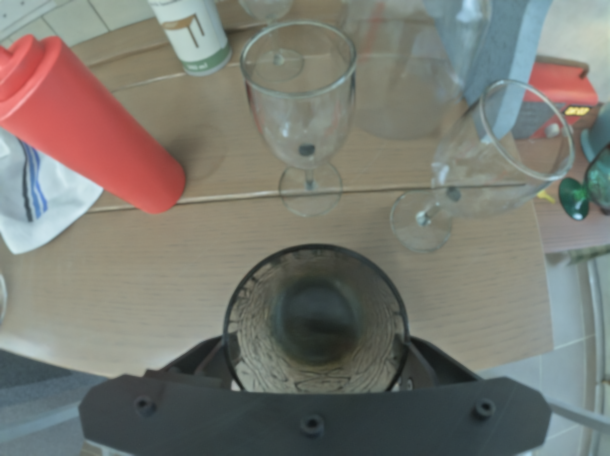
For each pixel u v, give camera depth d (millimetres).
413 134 243
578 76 321
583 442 776
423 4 298
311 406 54
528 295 198
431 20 278
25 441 561
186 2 191
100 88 127
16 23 257
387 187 232
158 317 212
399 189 234
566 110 341
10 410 502
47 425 524
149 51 299
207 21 221
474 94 234
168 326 209
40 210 232
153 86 280
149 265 224
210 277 219
